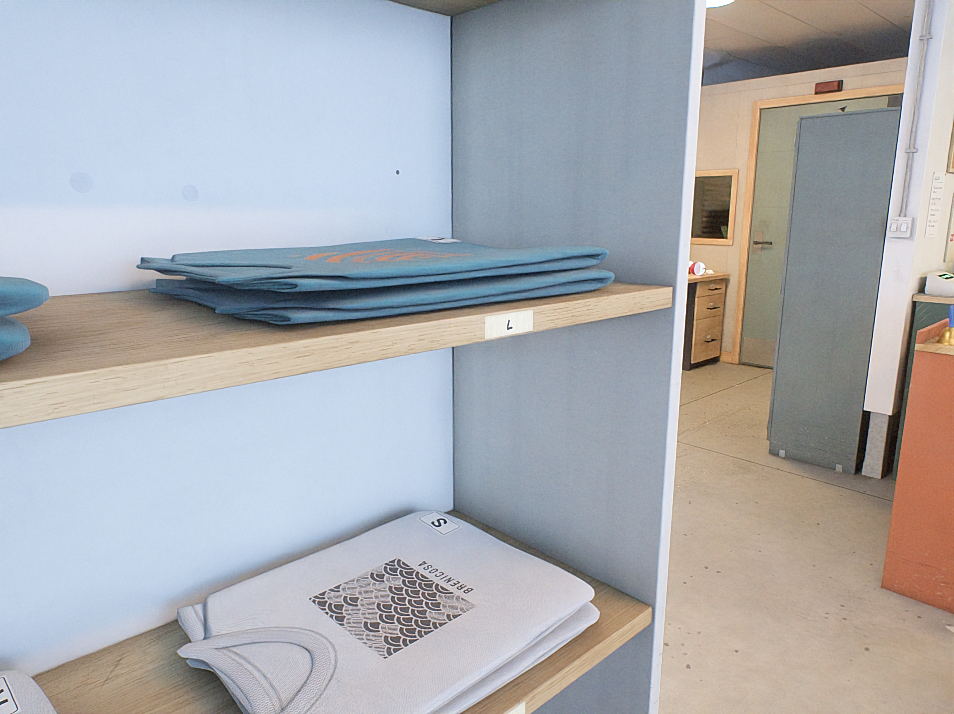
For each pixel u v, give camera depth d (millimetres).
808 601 2195
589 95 670
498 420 838
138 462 633
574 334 728
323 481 779
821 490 3067
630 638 731
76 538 605
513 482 834
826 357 3262
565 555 786
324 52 698
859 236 3080
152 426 636
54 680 589
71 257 569
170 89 602
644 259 650
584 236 700
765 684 1810
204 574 696
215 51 623
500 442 841
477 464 881
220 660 573
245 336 381
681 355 653
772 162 5152
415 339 426
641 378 672
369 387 804
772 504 2920
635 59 627
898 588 2234
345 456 795
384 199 777
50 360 319
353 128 735
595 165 677
